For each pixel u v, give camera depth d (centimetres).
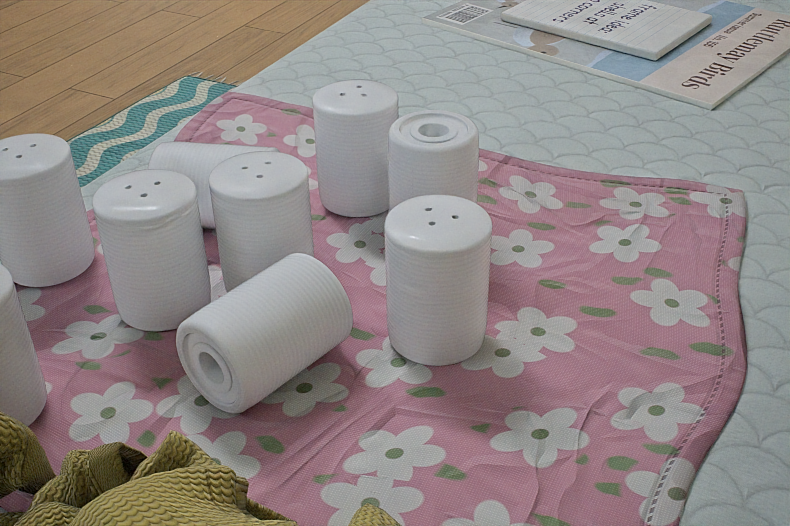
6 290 39.8
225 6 232.4
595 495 39.4
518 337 48.0
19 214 48.5
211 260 53.7
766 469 40.6
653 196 59.0
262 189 46.3
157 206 45.1
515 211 57.9
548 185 60.3
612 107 69.7
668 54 76.5
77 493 34.7
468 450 41.4
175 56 207.0
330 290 44.2
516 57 77.6
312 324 43.3
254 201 45.9
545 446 41.7
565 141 65.4
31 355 42.2
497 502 39.2
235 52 208.5
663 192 59.4
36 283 51.2
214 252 54.4
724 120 67.8
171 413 43.7
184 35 217.0
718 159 63.1
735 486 39.9
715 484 40.0
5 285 40.0
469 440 41.9
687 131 66.5
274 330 42.0
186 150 54.0
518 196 59.3
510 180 60.9
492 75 74.7
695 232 55.7
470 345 45.9
